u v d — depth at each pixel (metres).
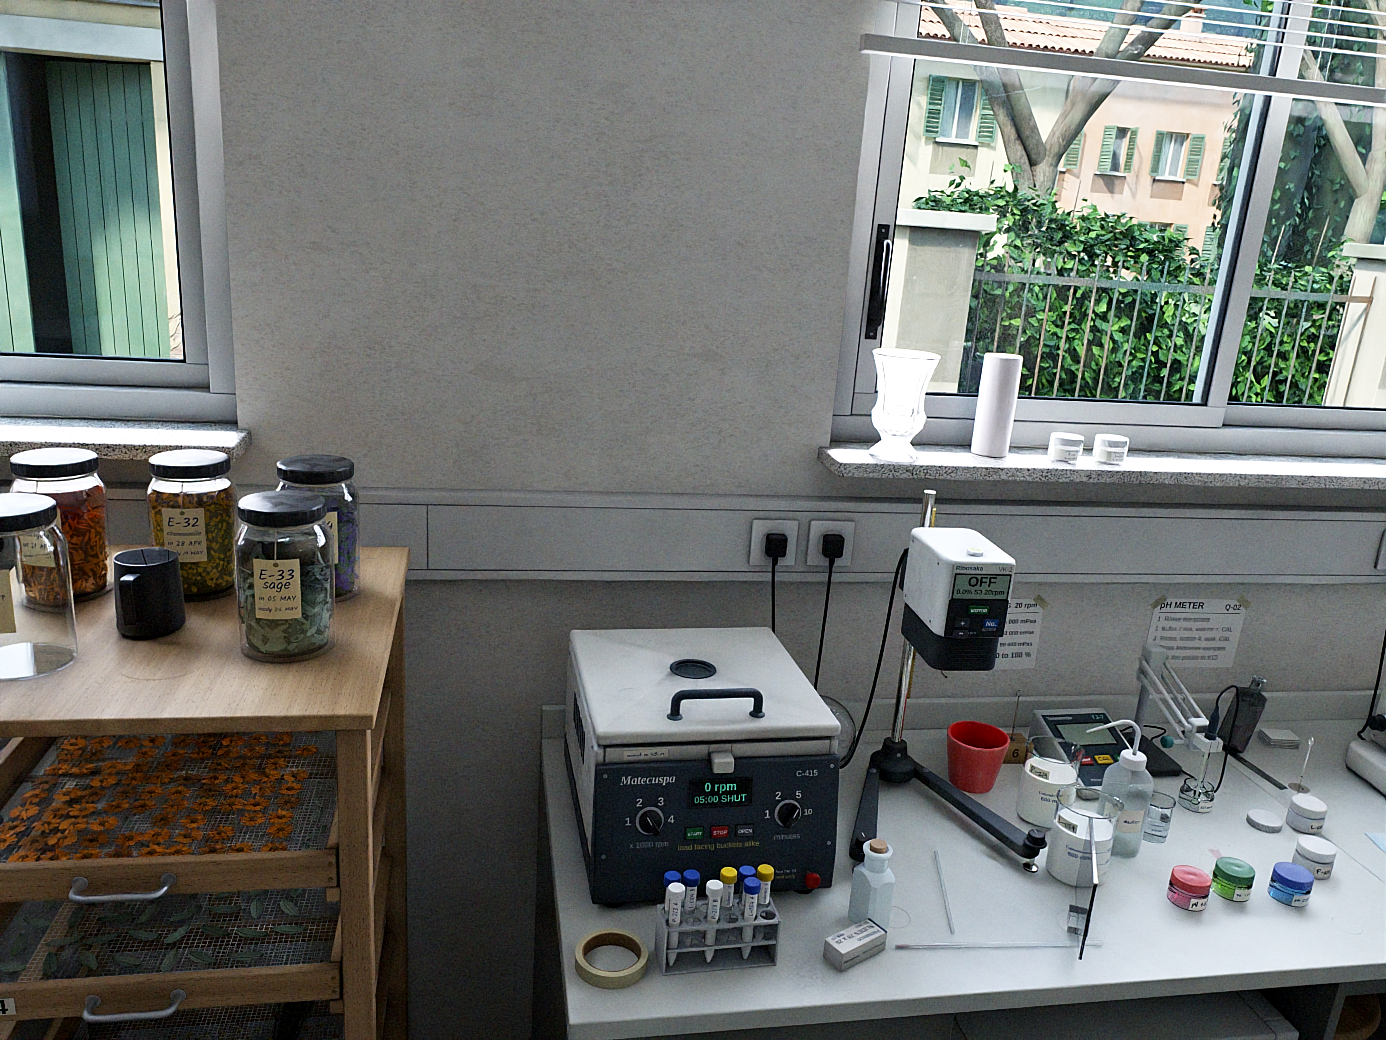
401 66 1.622
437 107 1.647
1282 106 1.941
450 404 1.784
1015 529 1.993
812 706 1.565
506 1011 2.162
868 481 1.960
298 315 1.700
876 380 1.963
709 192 1.758
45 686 1.165
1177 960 1.478
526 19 1.633
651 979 1.369
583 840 1.577
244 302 1.680
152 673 1.212
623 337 1.803
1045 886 1.623
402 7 1.599
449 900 2.063
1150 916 1.569
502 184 1.697
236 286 1.671
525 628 1.925
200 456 1.421
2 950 1.613
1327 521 2.113
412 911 2.055
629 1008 1.317
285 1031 1.604
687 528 1.876
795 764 1.509
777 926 1.393
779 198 1.781
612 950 1.417
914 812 1.800
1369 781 1.992
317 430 1.758
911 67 1.804
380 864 1.783
